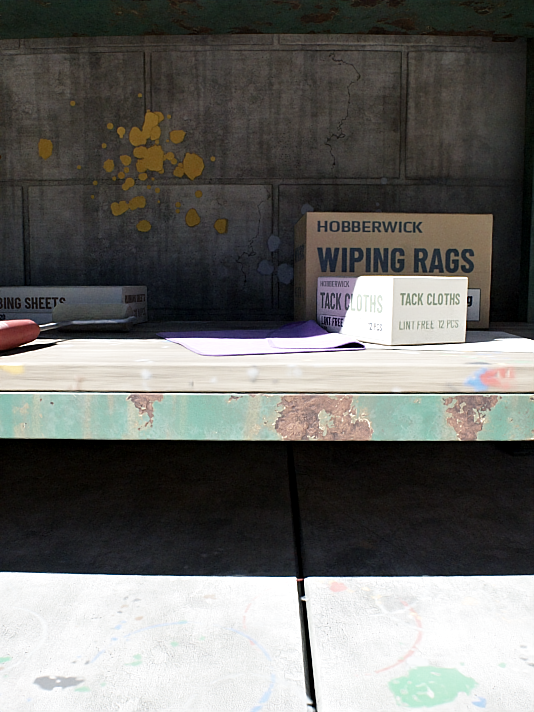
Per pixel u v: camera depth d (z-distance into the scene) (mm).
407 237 811
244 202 1052
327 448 1051
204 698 412
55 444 1072
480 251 817
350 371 484
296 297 944
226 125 1038
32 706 399
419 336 606
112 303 776
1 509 759
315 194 1049
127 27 925
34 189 1053
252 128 1038
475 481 872
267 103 1032
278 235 1060
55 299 859
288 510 765
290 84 1028
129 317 773
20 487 843
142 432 492
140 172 1048
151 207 1055
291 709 401
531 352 557
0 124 1041
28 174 1050
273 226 1060
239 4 849
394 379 484
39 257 1067
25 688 418
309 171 1045
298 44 1024
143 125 1037
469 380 484
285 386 486
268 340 645
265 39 1019
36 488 840
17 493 819
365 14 880
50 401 490
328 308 698
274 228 1061
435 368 483
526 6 839
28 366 487
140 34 953
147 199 1053
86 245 1063
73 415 491
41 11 862
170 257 1064
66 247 1064
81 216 1058
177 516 744
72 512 753
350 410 488
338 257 810
